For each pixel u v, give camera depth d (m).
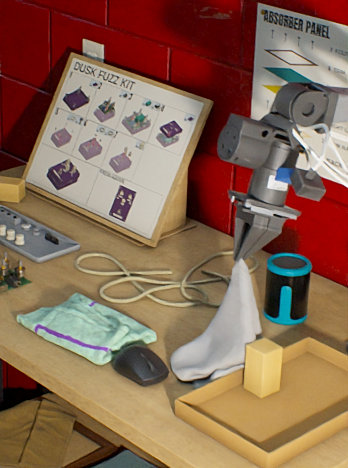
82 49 2.798
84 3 2.752
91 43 2.761
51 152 2.753
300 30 2.305
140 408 1.947
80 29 2.785
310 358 2.106
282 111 1.930
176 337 2.165
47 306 2.257
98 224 2.601
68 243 2.508
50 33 2.870
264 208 1.923
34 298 2.284
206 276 2.397
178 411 1.920
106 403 1.958
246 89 2.450
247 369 1.989
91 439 2.941
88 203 2.646
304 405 1.966
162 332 2.181
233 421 1.915
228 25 2.441
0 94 3.083
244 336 1.991
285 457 1.821
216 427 1.861
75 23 2.793
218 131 2.539
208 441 1.869
